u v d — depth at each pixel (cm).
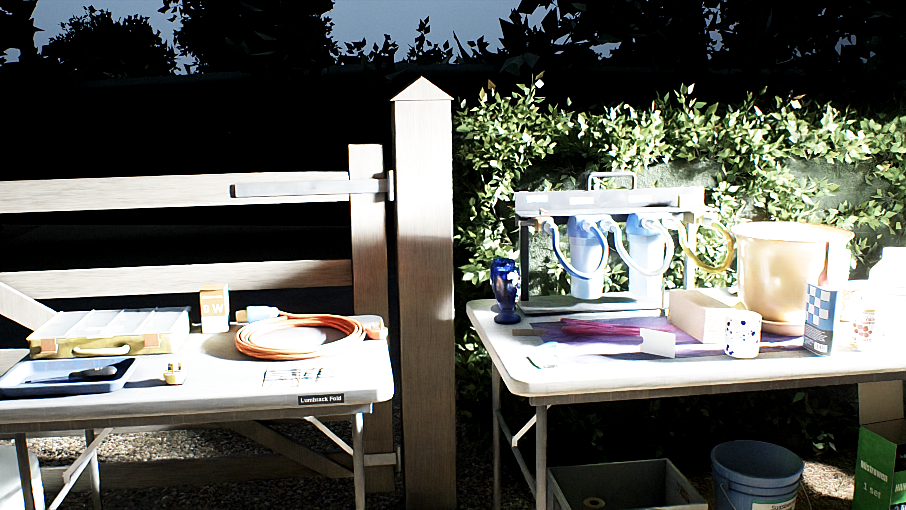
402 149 246.8
